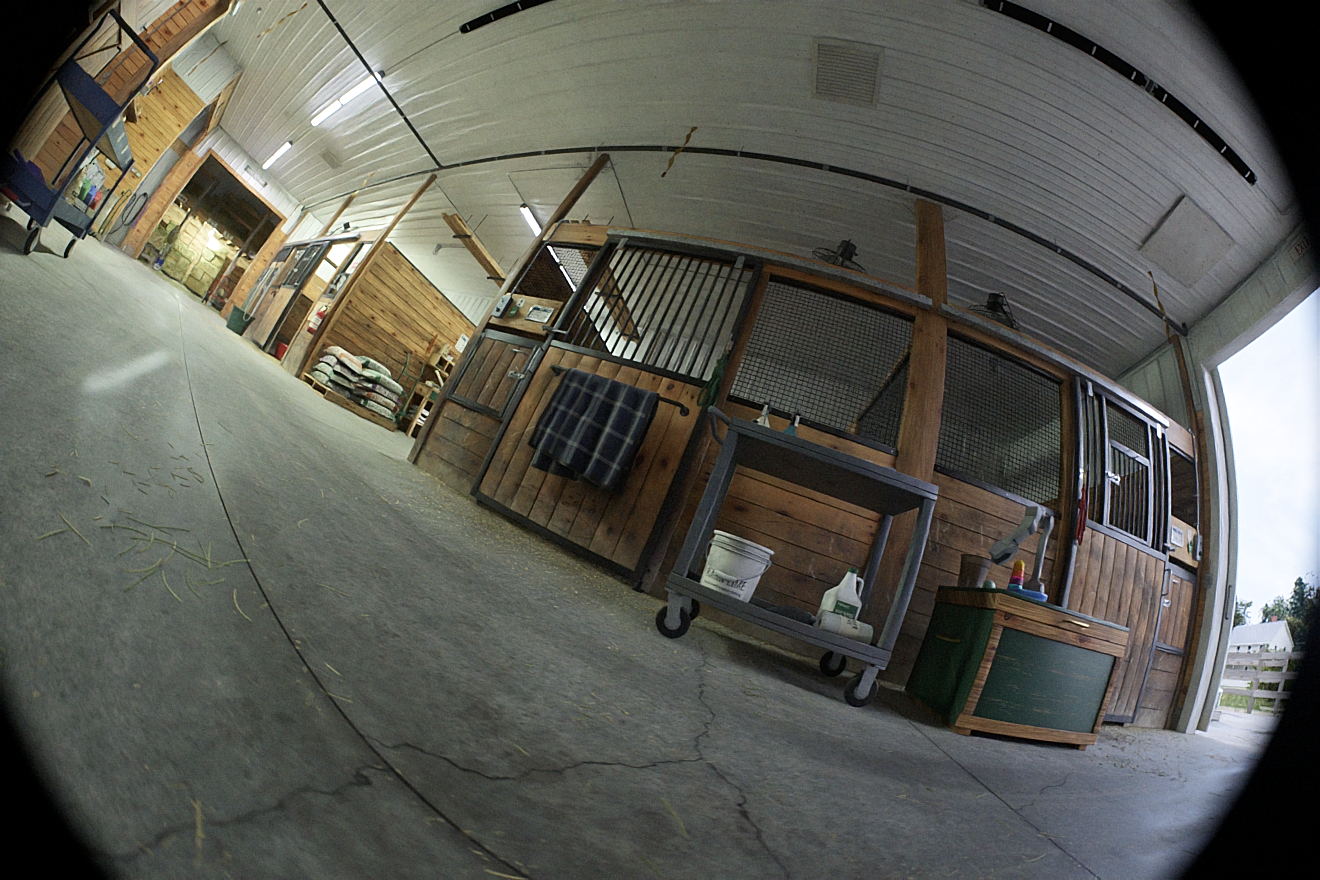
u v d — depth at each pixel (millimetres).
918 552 1063
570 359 2471
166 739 78
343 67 2525
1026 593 909
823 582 1767
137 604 141
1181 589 813
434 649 497
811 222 3258
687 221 4004
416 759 259
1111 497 2122
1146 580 977
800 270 2343
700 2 1608
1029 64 871
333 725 233
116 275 1005
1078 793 275
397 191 5137
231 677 186
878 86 1687
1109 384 1435
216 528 363
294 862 80
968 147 1708
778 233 3599
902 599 1028
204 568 275
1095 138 901
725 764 480
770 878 225
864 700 957
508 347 2739
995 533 1558
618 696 628
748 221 3620
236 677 191
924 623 1533
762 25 1649
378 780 205
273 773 136
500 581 1033
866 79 1690
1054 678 714
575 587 1399
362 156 4319
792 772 488
